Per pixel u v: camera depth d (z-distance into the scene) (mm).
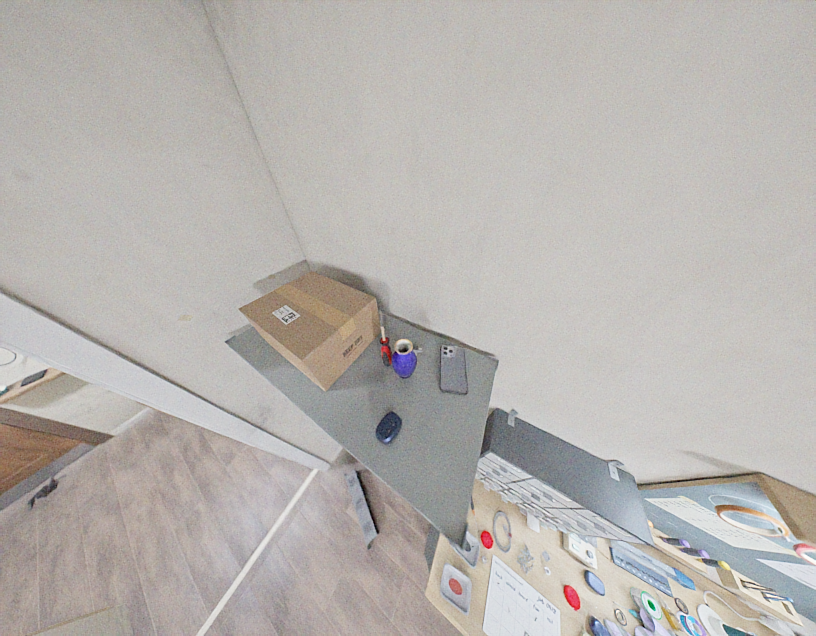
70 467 1553
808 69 149
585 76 209
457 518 296
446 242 426
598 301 336
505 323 471
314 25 310
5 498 1335
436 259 466
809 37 142
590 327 369
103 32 307
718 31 159
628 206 251
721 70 168
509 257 374
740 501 397
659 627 563
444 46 251
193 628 1001
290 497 1435
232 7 358
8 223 289
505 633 592
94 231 360
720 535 486
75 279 357
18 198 291
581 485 530
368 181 436
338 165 451
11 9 248
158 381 499
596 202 265
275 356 550
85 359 386
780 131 170
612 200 255
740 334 263
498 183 312
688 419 371
